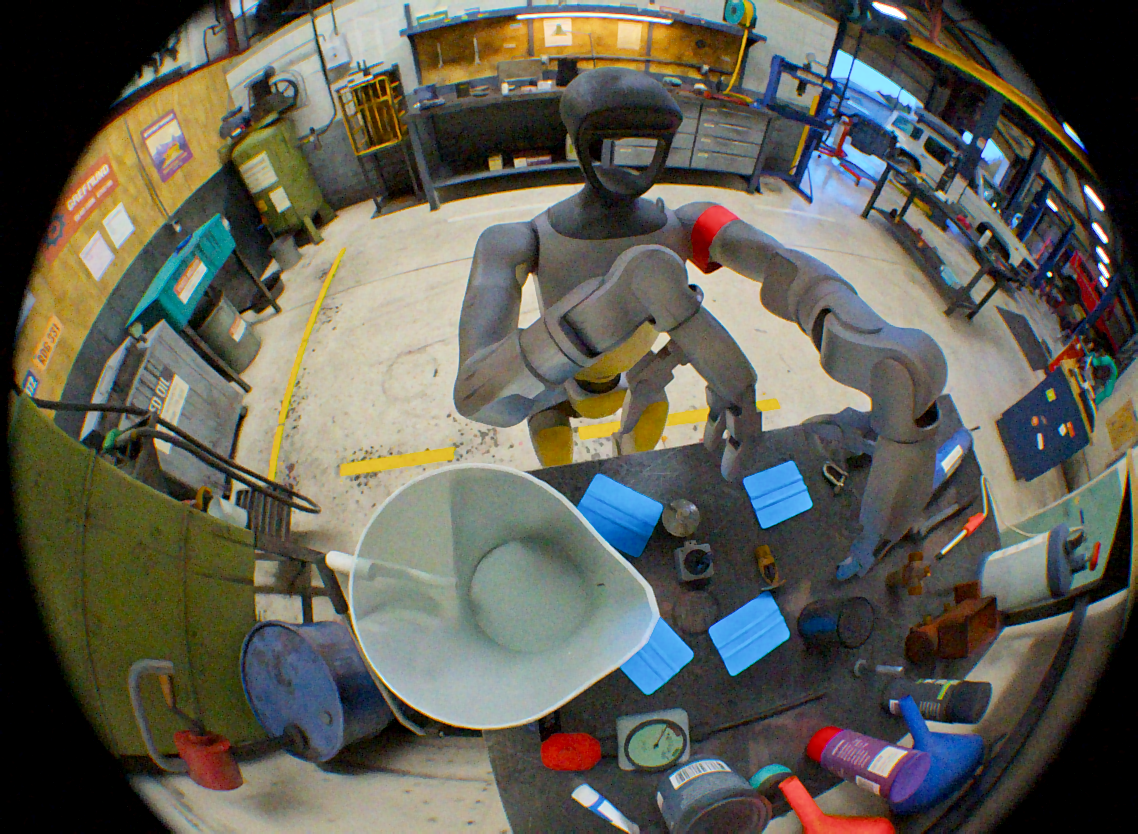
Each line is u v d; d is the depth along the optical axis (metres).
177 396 0.953
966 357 1.883
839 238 2.425
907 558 0.412
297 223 2.061
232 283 1.798
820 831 0.128
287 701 0.451
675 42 1.649
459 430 1.510
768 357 1.716
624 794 0.287
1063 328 3.296
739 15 1.163
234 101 0.917
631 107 0.216
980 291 2.589
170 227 0.902
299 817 0.212
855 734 0.244
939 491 0.461
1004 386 1.788
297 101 1.358
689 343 0.266
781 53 1.583
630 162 2.323
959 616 0.267
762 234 0.335
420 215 2.370
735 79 1.959
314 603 1.136
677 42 1.648
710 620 0.396
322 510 1.325
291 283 2.086
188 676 0.286
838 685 0.336
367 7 0.818
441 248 2.120
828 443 0.507
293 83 1.111
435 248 2.125
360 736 0.511
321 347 1.749
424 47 1.407
